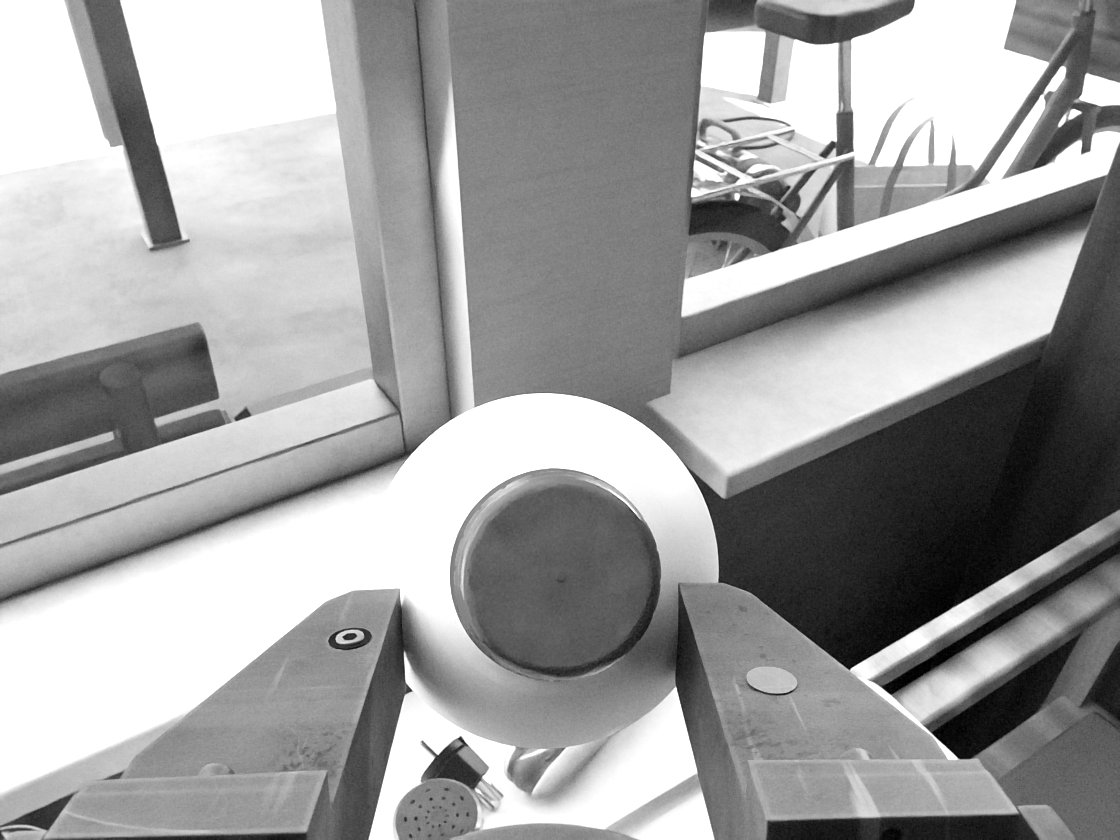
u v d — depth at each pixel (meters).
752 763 0.138
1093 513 0.954
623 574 0.181
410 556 0.207
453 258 0.699
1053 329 0.928
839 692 0.168
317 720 0.160
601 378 0.822
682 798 0.598
